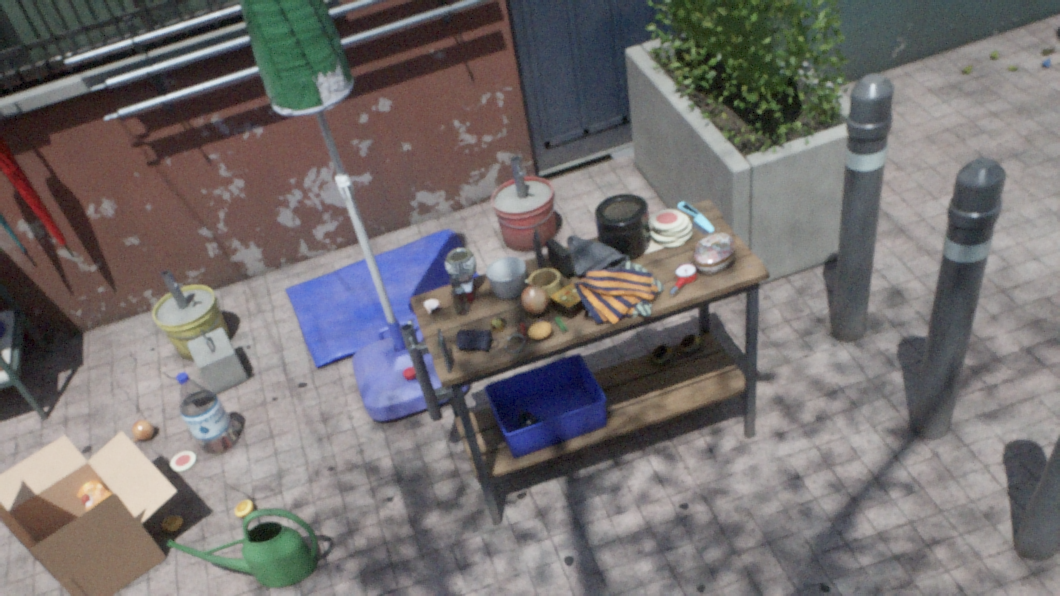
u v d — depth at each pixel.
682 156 3.753
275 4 2.553
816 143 3.335
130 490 3.339
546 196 4.027
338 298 4.158
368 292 4.146
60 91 3.558
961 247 2.574
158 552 3.359
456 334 2.784
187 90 3.642
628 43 4.153
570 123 4.347
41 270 4.083
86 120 3.701
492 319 2.766
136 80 3.647
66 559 3.131
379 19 3.729
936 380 2.936
